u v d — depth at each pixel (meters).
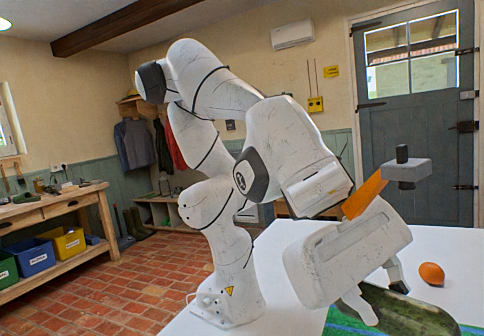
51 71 3.099
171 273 2.672
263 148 0.400
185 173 3.877
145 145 3.853
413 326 0.304
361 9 2.505
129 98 3.798
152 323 2.006
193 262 2.831
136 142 3.732
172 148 3.202
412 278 0.827
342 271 0.318
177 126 0.735
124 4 2.439
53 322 2.174
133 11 2.447
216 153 0.726
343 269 0.319
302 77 2.882
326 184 0.305
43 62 3.032
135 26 2.577
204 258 2.884
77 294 2.526
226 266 0.728
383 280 0.838
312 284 0.294
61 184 2.864
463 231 1.057
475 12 2.149
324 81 2.790
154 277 2.641
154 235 3.710
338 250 0.334
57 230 2.970
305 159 0.363
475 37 2.180
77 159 3.313
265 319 0.746
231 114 0.580
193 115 0.733
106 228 3.014
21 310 2.399
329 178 0.305
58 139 3.138
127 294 2.417
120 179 3.798
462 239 1.002
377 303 0.333
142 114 3.661
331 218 2.894
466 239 0.999
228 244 0.712
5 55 2.747
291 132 0.374
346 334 0.654
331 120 2.841
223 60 3.265
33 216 2.422
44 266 2.543
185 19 2.980
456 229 1.080
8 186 2.676
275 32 2.792
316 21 2.703
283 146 0.375
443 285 0.779
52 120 3.091
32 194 2.629
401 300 0.325
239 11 2.971
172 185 4.045
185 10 2.748
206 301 0.764
